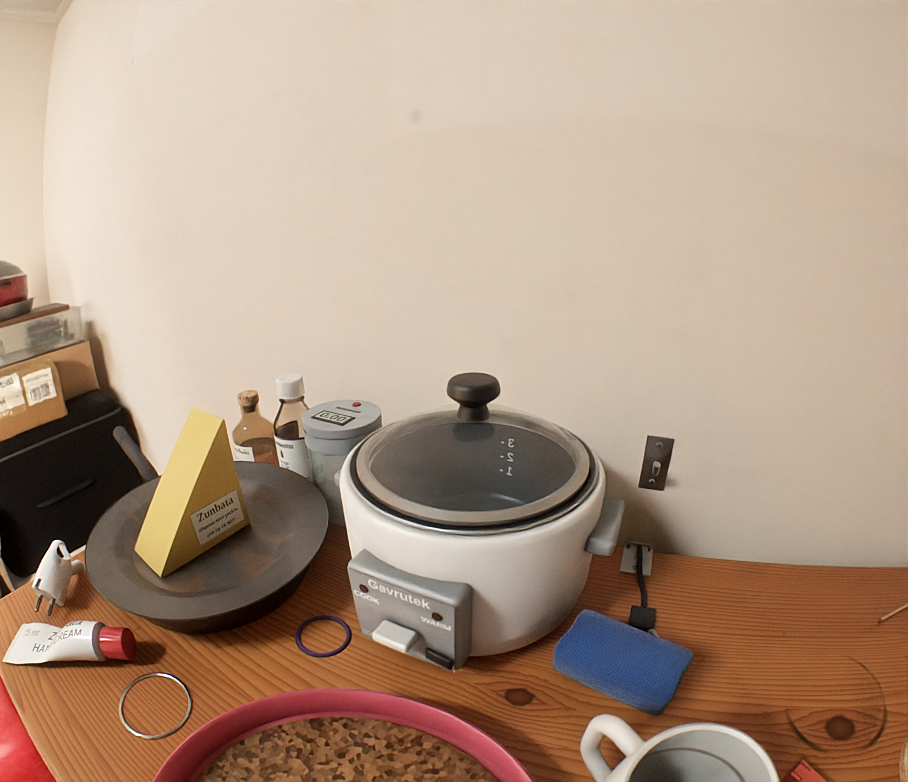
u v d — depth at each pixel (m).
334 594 0.345
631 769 0.118
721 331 0.346
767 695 0.194
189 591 0.289
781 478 0.345
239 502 0.378
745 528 0.373
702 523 0.395
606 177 0.357
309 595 0.341
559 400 0.436
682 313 0.359
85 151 0.811
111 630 0.227
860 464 0.298
